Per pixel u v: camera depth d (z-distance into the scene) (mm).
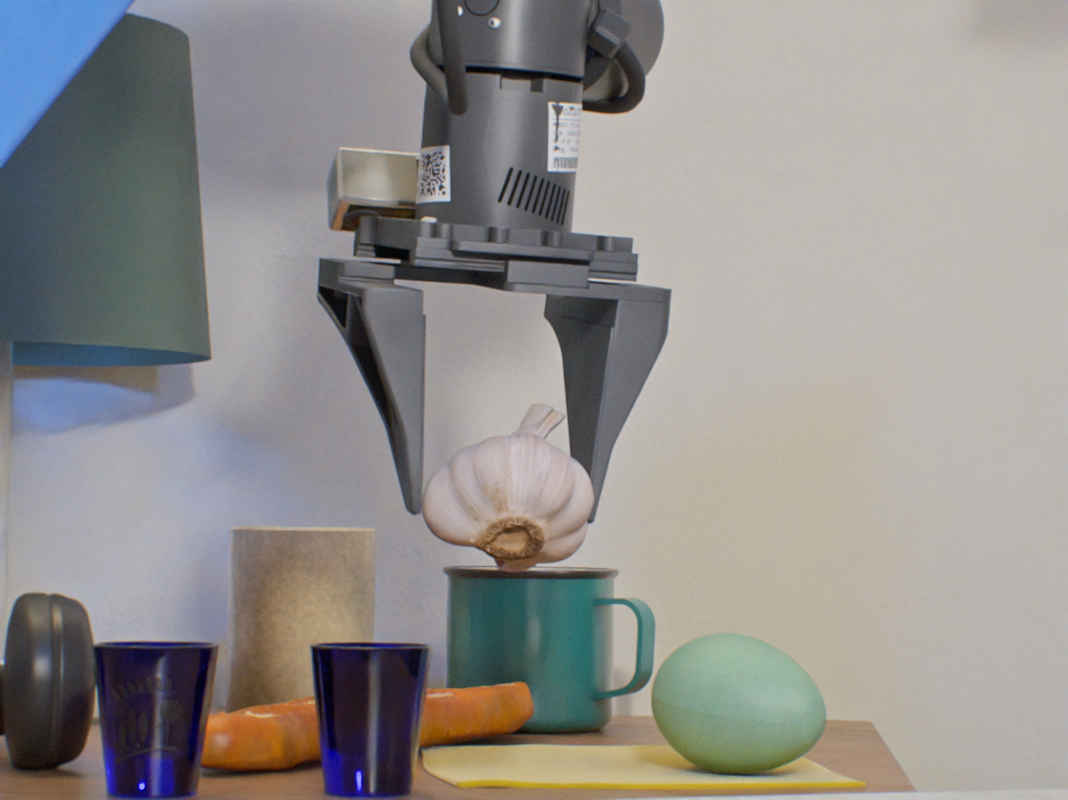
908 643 1449
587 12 944
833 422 1458
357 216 1020
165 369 1486
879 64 1465
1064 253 1453
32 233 1279
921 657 1448
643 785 1050
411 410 902
